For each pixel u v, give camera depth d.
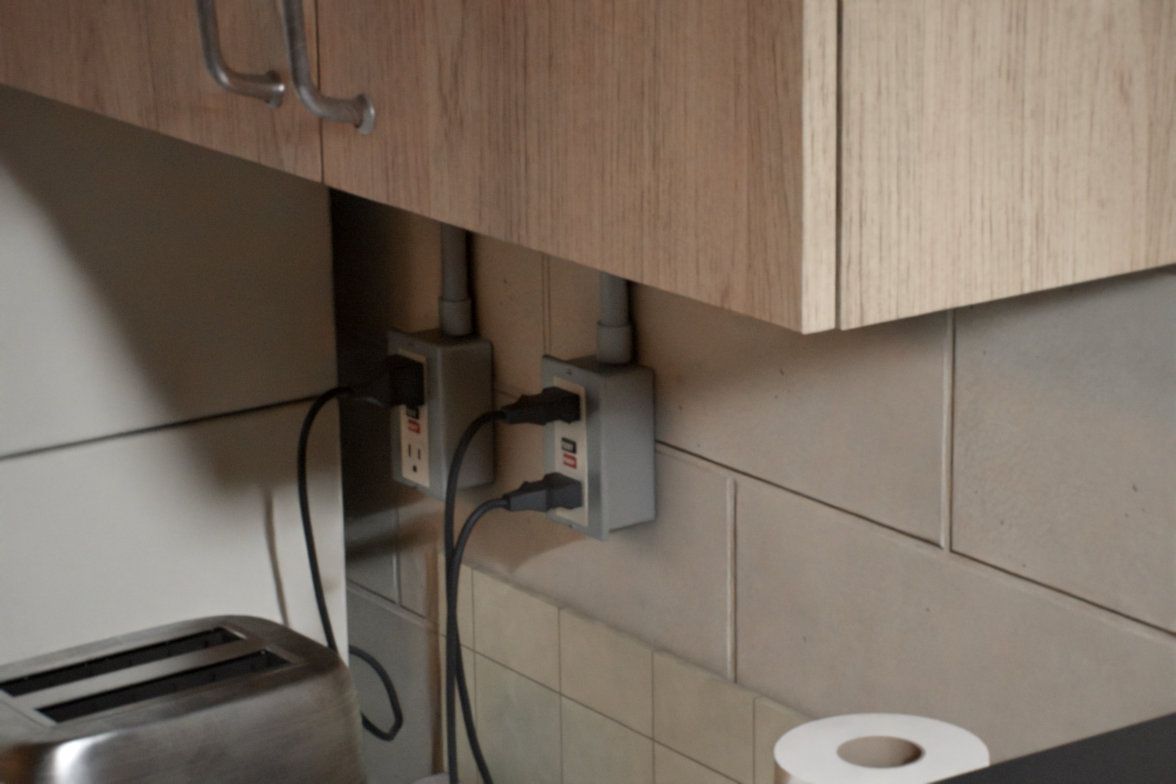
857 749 1.668
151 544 2.223
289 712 2.009
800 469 1.963
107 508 2.197
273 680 2.016
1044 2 1.434
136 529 2.214
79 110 2.121
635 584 2.132
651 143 1.463
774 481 1.987
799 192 1.380
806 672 1.993
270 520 2.277
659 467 2.086
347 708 2.045
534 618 2.227
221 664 2.051
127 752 1.941
